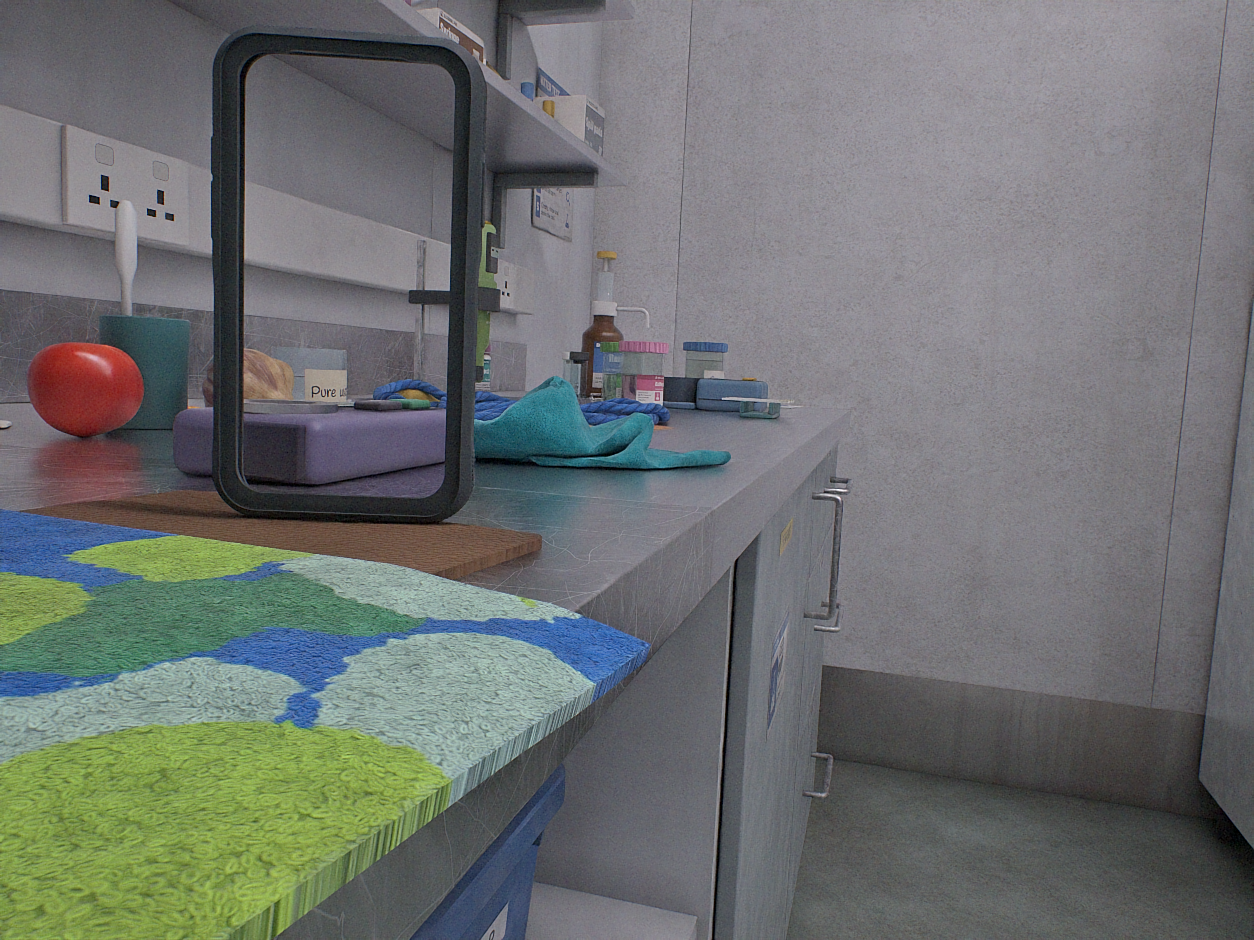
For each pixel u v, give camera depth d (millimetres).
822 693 2282
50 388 513
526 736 138
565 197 2123
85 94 874
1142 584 2062
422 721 133
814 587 1383
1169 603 2050
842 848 1854
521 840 585
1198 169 1965
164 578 191
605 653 180
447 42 276
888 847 1867
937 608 2191
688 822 725
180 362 623
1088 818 2036
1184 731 2061
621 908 735
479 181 282
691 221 2278
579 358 1304
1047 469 2097
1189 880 1796
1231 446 1991
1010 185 2070
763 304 2246
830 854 1829
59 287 862
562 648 176
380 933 135
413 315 1501
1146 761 2088
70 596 174
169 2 964
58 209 804
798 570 1070
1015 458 2115
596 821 748
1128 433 2045
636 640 192
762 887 926
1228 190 1953
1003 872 1792
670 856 732
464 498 291
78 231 845
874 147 2144
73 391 516
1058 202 2046
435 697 142
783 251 2222
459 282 283
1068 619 2111
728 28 2214
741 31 2206
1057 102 2030
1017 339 2092
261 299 1138
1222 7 1928
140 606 169
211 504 310
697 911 730
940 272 2126
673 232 2293
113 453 471
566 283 2185
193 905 86
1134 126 1992
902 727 2234
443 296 1160
